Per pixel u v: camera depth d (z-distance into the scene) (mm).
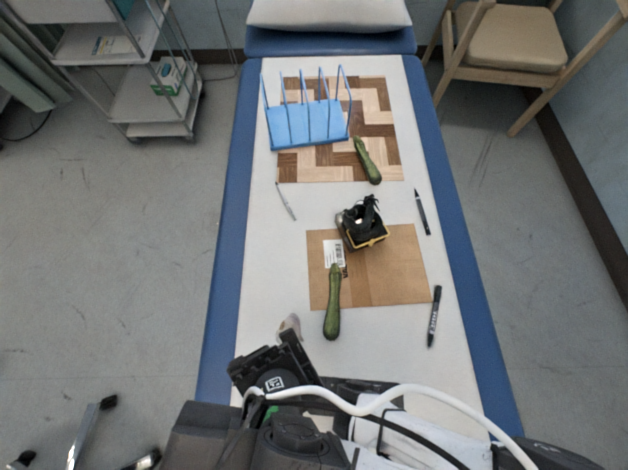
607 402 1051
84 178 1494
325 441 190
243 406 256
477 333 590
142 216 1395
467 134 1609
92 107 1717
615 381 1080
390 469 180
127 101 1443
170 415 1041
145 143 1594
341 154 780
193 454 190
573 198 1424
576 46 1402
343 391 423
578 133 1400
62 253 1315
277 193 731
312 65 944
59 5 927
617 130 1221
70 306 1211
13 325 1179
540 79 1266
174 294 1231
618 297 1215
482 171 1499
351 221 597
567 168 1461
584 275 1257
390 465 188
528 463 141
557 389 1070
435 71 1839
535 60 1201
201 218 1389
